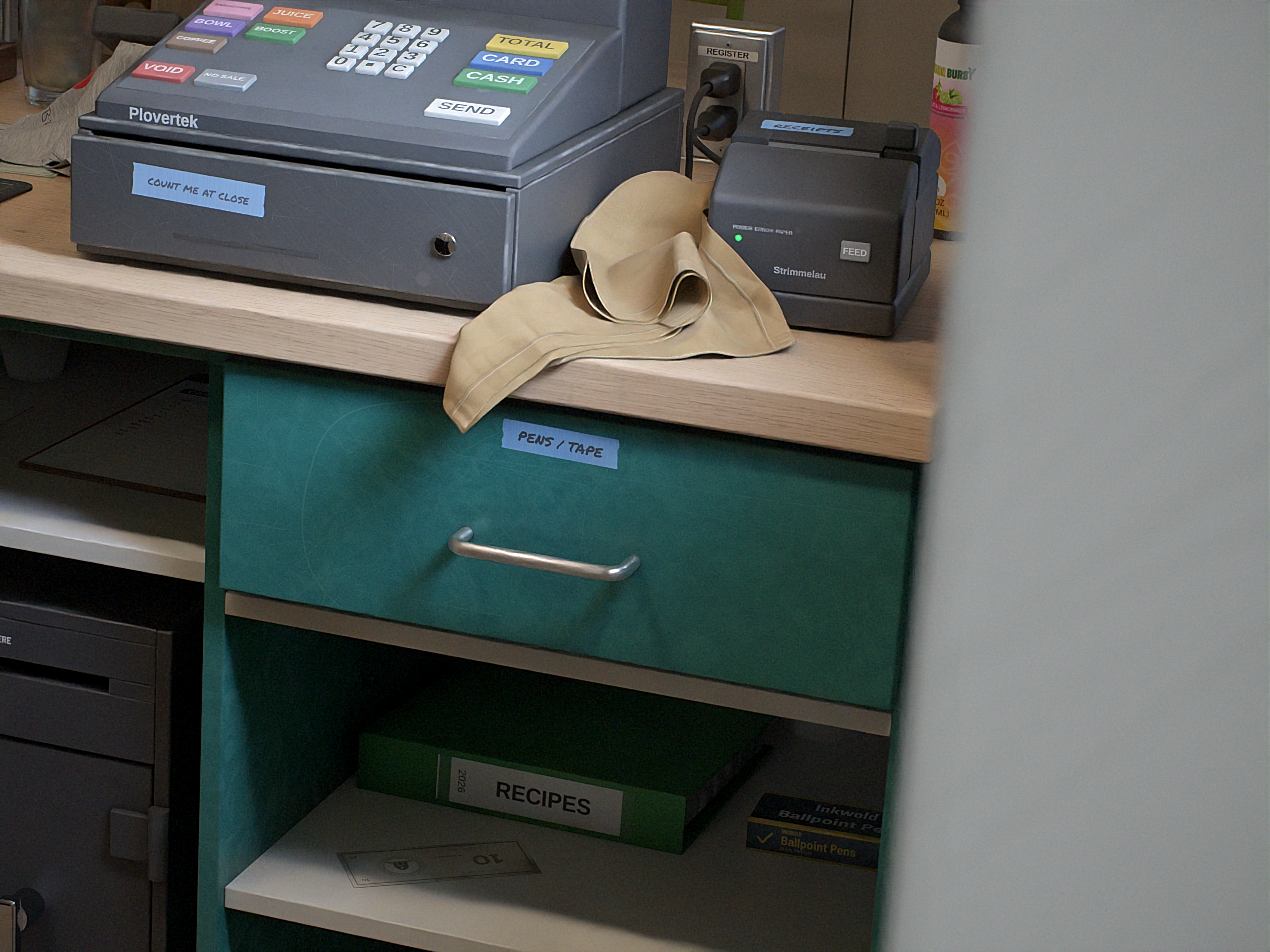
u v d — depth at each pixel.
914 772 0.182
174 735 2.599
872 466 2.281
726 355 2.350
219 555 2.475
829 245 2.399
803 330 2.428
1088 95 0.167
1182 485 0.171
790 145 2.451
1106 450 0.172
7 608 2.609
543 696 2.917
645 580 2.363
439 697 2.888
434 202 2.377
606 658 2.391
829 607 2.321
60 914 2.676
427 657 2.953
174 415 2.855
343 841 2.687
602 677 2.416
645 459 2.337
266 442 2.435
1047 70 0.168
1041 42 0.167
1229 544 0.171
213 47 2.530
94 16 2.912
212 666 2.525
